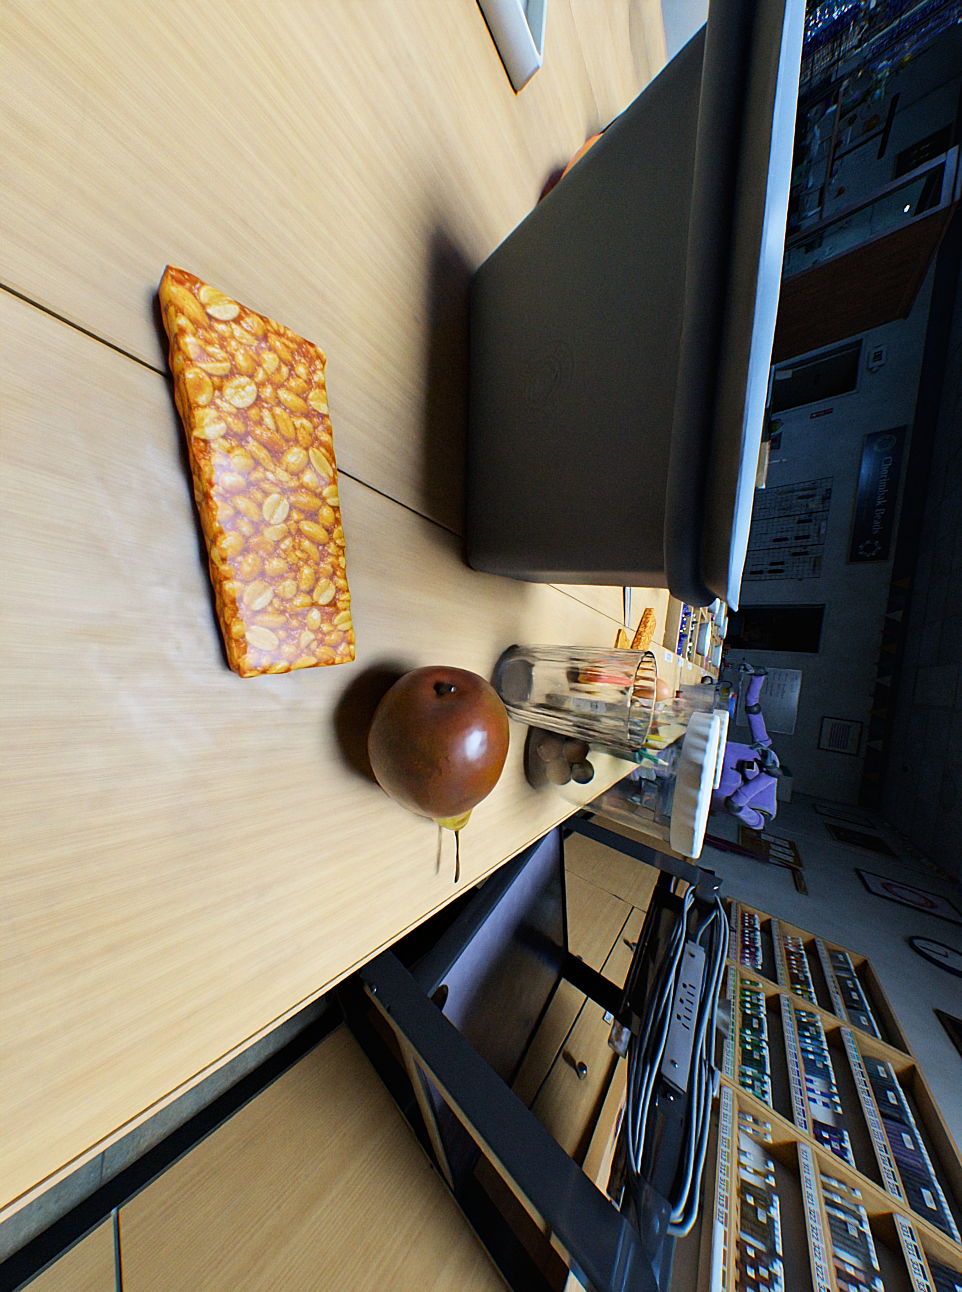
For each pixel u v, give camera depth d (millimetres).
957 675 3833
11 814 86
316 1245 677
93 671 94
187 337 92
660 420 122
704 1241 1006
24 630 85
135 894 106
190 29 96
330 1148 810
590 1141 865
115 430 93
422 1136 812
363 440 148
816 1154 1142
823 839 4066
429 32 153
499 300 170
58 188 82
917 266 2368
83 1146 103
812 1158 1124
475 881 253
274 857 137
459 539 201
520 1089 966
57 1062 97
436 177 163
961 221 5143
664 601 672
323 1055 991
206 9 98
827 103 3092
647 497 127
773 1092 1406
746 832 3981
